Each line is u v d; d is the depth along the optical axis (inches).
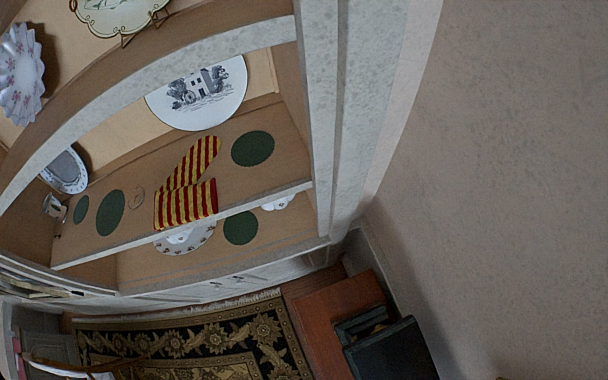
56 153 5.07
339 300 24.87
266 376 39.33
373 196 22.32
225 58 6.36
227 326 47.41
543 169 4.48
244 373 39.63
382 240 23.78
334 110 9.17
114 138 17.14
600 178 2.08
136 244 14.10
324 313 24.07
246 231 27.62
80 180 16.42
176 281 23.89
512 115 5.34
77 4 4.68
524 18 3.10
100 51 10.02
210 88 17.57
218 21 6.56
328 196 16.63
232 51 6.25
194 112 18.45
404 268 19.51
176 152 18.37
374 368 11.73
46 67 7.09
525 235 5.65
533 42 3.26
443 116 9.30
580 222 2.93
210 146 17.93
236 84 17.99
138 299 26.94
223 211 14.79
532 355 3.91
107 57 8.47
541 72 3.47
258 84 20.41
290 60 11.65
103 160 18.27
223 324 47.69
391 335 13.11
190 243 26.70
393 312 26.55
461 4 5.19
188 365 39.53
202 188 15.64
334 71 7.41
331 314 23.92
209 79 16.94
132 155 18.98
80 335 36.37
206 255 26.00
